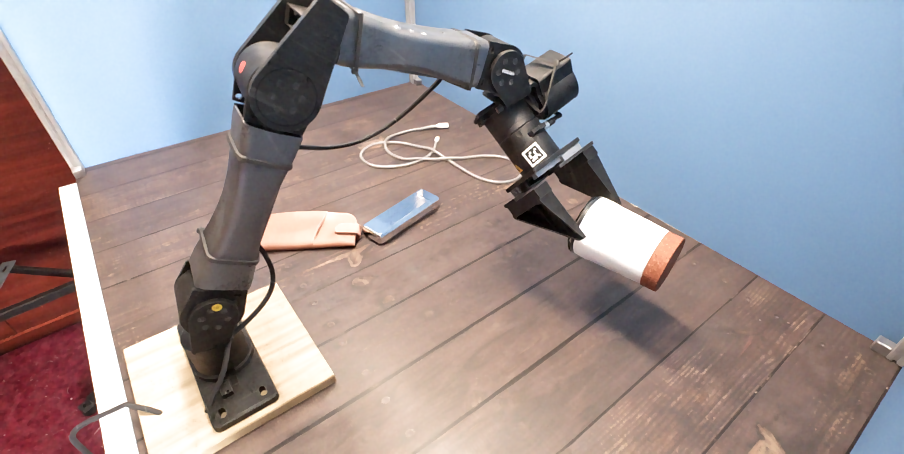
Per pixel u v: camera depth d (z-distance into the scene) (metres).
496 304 0.701
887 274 0.615
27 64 0.839
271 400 0.546
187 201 0.891
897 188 0.571
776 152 0.665
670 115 0.773
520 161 0.602
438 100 1.277
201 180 0.948
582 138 0.947
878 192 0.588
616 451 0.531
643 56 0.771
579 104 0.919
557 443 0.537
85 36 0.868
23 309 1.258
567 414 0.565
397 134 1.109
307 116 0.431
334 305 0.694
